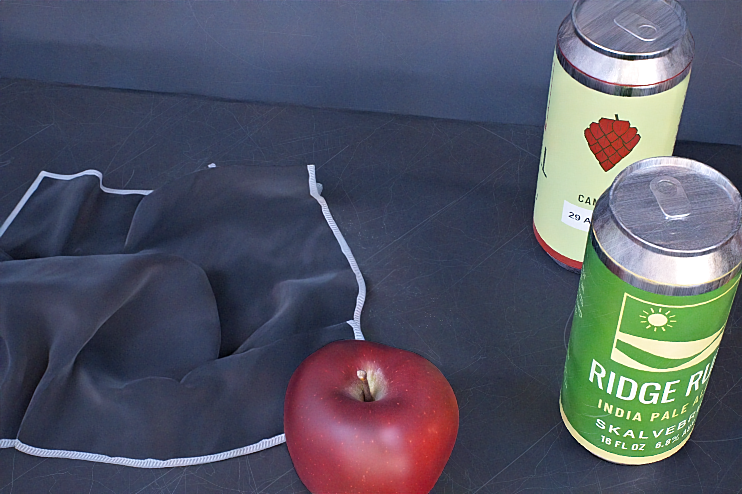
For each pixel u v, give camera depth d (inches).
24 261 26.94
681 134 36.56
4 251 27.74
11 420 25.88
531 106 36.55
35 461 25.55
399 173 30.80
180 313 26.91
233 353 26.52
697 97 35.52
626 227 21.16
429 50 35.59
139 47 36.92
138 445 25.52
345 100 37.33
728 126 36.12
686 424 24.49
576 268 28.23
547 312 28.01
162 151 31.29
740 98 35.35
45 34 37.04
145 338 26.95
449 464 25.49
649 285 21.25
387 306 28.12
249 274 28.25
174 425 25.76
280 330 26.64
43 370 26.48
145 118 32.06
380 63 36.16
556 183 26.94
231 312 27.90
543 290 28.42
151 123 31.94
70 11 36.30
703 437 25.90
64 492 25.08
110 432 25.86
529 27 34.57
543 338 27.55
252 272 28.30
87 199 29.49
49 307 26.08
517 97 36.38
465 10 34.45
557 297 28.29
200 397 26.05
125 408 25.64
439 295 28.33
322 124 31.92
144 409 25.56
